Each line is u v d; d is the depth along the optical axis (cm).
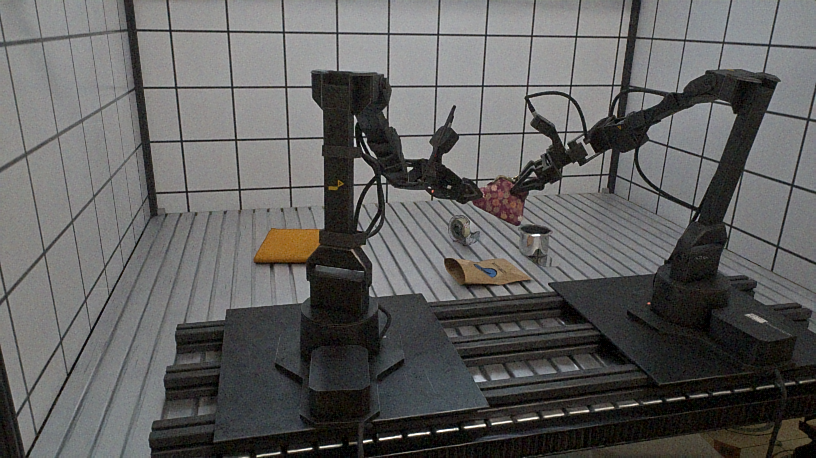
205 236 165.4
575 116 200.2
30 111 89.4
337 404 80.0
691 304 106.0
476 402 86.2
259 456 81.7
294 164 184.1
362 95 86.0
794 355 100.3
